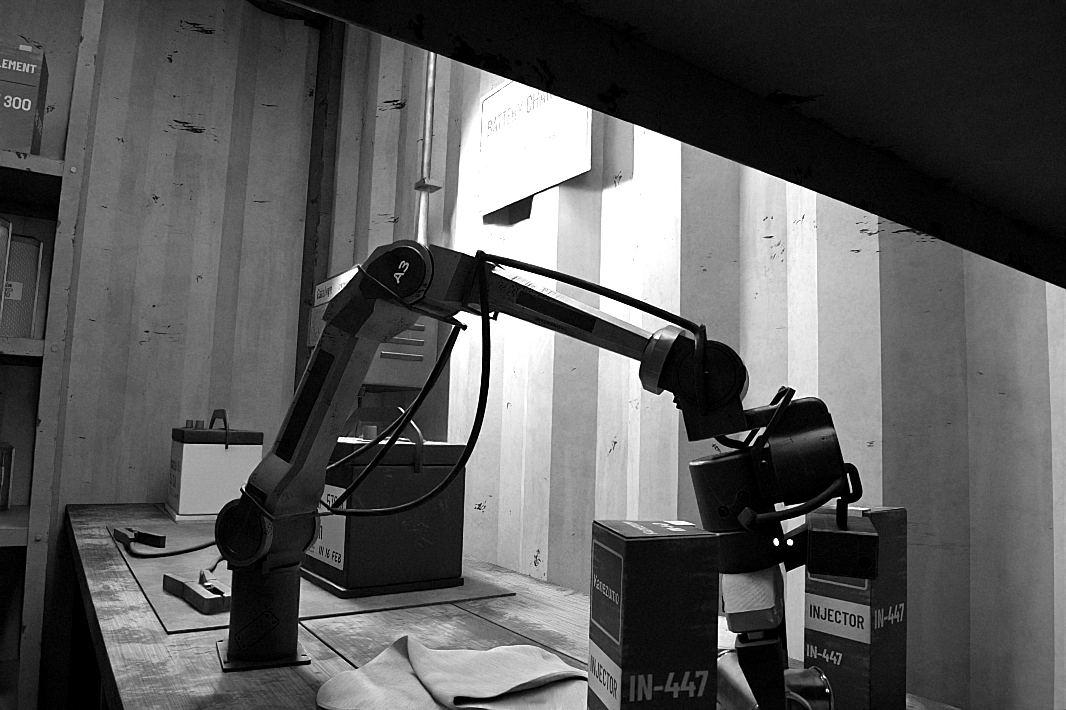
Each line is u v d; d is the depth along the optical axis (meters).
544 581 1.077
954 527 0.644
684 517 0.881
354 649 0.716
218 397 1.983
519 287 0.604
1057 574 0.576
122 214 1.865
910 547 0.658
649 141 0.983
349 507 0.917
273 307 2.089
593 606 0.448
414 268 0.618
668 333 0.557
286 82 2.156
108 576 0.982
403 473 0.961
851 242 0.721
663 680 0.400
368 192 1.839
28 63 1.545
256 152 2.102
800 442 0.510
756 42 0.251
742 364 0.535
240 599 0.658
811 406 0.515
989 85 0.272
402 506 0.657
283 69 2.159
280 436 0.669
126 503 1.808
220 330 1.993
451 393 1.385
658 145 0.967
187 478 1.565
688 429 0.539
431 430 1.517
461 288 0.610
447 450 1.002
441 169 1.576
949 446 0.653
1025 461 0.606
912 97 0.286
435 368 0.699
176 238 1.952
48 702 1.689
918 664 0.644
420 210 1.479
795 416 0.519
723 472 0.523
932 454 0.658
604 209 1.110
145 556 1.101
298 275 2.118
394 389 1.478
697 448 0.883
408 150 1.653
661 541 0.408
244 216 2.072
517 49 0.221
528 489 1.149
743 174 0.891
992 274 0.641
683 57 0.264
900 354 0.679
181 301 1.938
